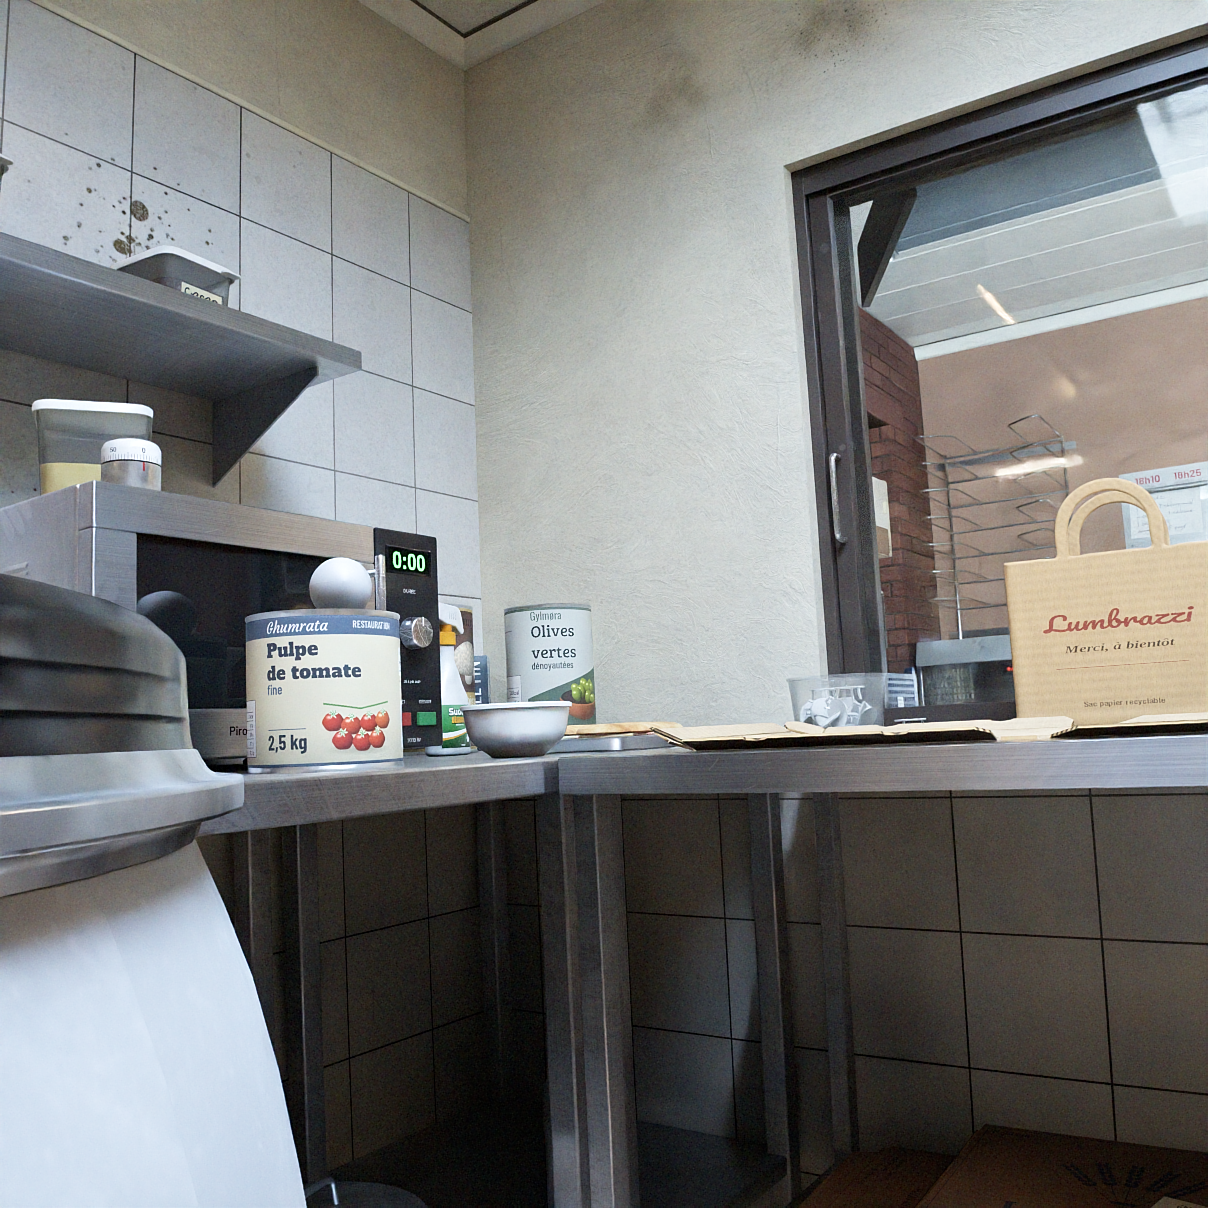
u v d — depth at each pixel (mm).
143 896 227
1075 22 1600
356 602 1102
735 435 1891
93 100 1581
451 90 2287
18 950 181
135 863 228
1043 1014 1538
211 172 1749
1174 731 926
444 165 2244
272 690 1038
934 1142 1613
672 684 1931
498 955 2031
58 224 1519
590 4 2126
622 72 2082
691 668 1911
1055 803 1550
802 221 1876
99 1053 189
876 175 1815
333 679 1036
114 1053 193
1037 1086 1535
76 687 210
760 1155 1683
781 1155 1678
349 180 2008
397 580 1410
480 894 2058
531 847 2083
